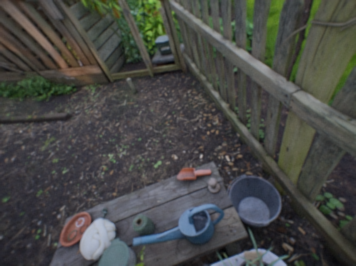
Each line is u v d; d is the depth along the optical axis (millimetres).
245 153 1395
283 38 622
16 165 1961
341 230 781
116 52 2839
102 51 2553
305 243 986
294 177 1002
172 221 753
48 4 2077
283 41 626
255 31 747
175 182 865
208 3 3573
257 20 713
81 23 2265
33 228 1437
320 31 508
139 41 2192
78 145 1943
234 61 934
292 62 603
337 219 1023
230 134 1545
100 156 1756
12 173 1891
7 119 2497
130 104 2225
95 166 1689
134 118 2024
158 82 2404
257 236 1037
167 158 1543
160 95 2195
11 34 2677
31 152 2051
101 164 1686
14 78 2991
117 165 1629
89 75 2666
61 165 1801
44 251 1302
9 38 2532
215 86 1557
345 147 519
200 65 1760
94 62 2520
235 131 1521
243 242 1035
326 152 640
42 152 2009
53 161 1870
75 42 2357
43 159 1929
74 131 2127
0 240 1455
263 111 1618
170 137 1699
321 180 730
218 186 785
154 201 829
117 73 2626
